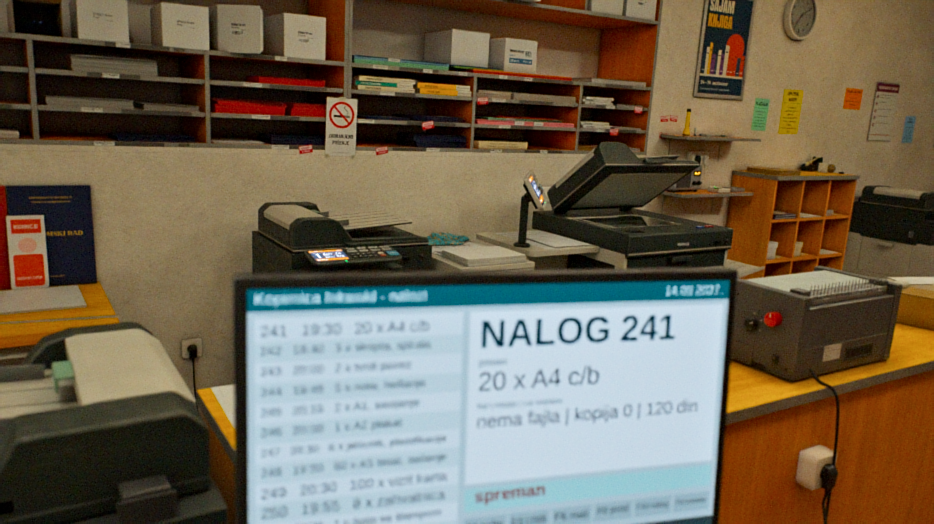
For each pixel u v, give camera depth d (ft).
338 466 2.669
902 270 17.262
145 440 3.238
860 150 18.351
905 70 18.635
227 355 10.904
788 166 16.987
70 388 3.957
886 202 17.502
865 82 17.859
